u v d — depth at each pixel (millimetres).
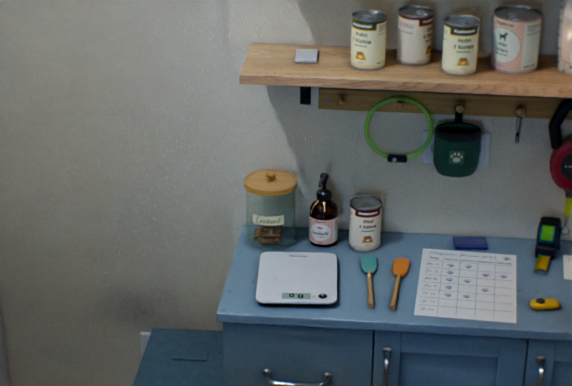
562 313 2714
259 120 2934
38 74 3270
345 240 2990
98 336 3618
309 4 2801
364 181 2984
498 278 2841
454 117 2895
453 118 2896
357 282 2816
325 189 2920
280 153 2968
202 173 3362
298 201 3020
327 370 2750
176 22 3179
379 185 2986
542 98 2841
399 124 2912
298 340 2721
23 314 3604
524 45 2670
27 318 3609
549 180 2947
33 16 3200
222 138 3312
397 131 2921
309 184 2998
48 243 3493
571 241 3004
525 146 2914
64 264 3520
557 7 2762
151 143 3334
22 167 3394
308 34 2832
